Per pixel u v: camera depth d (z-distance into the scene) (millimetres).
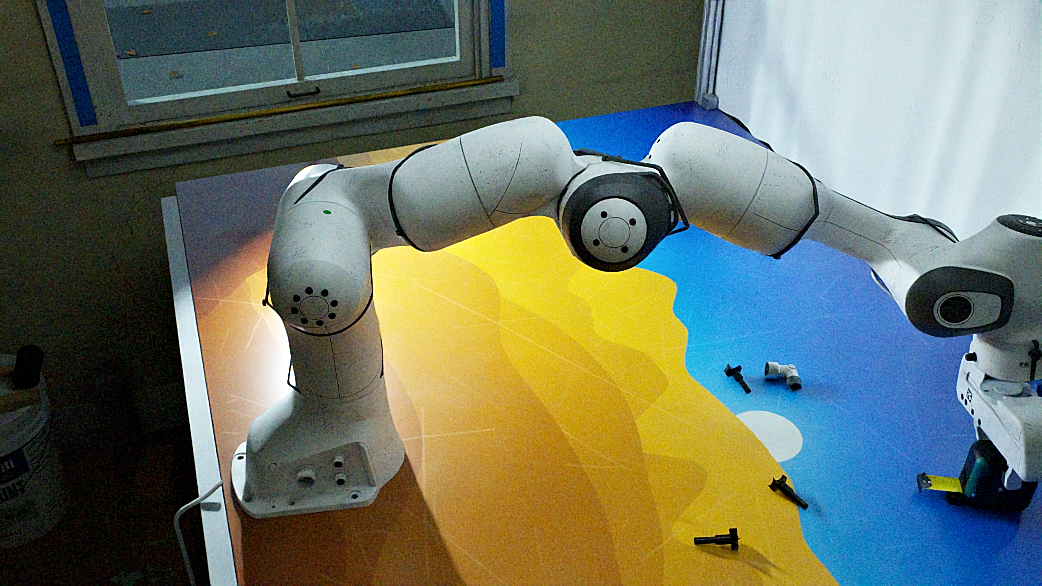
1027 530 1208
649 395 1419
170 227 1820
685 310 1592
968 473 1227
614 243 1009
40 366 2300
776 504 1245
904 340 1524
